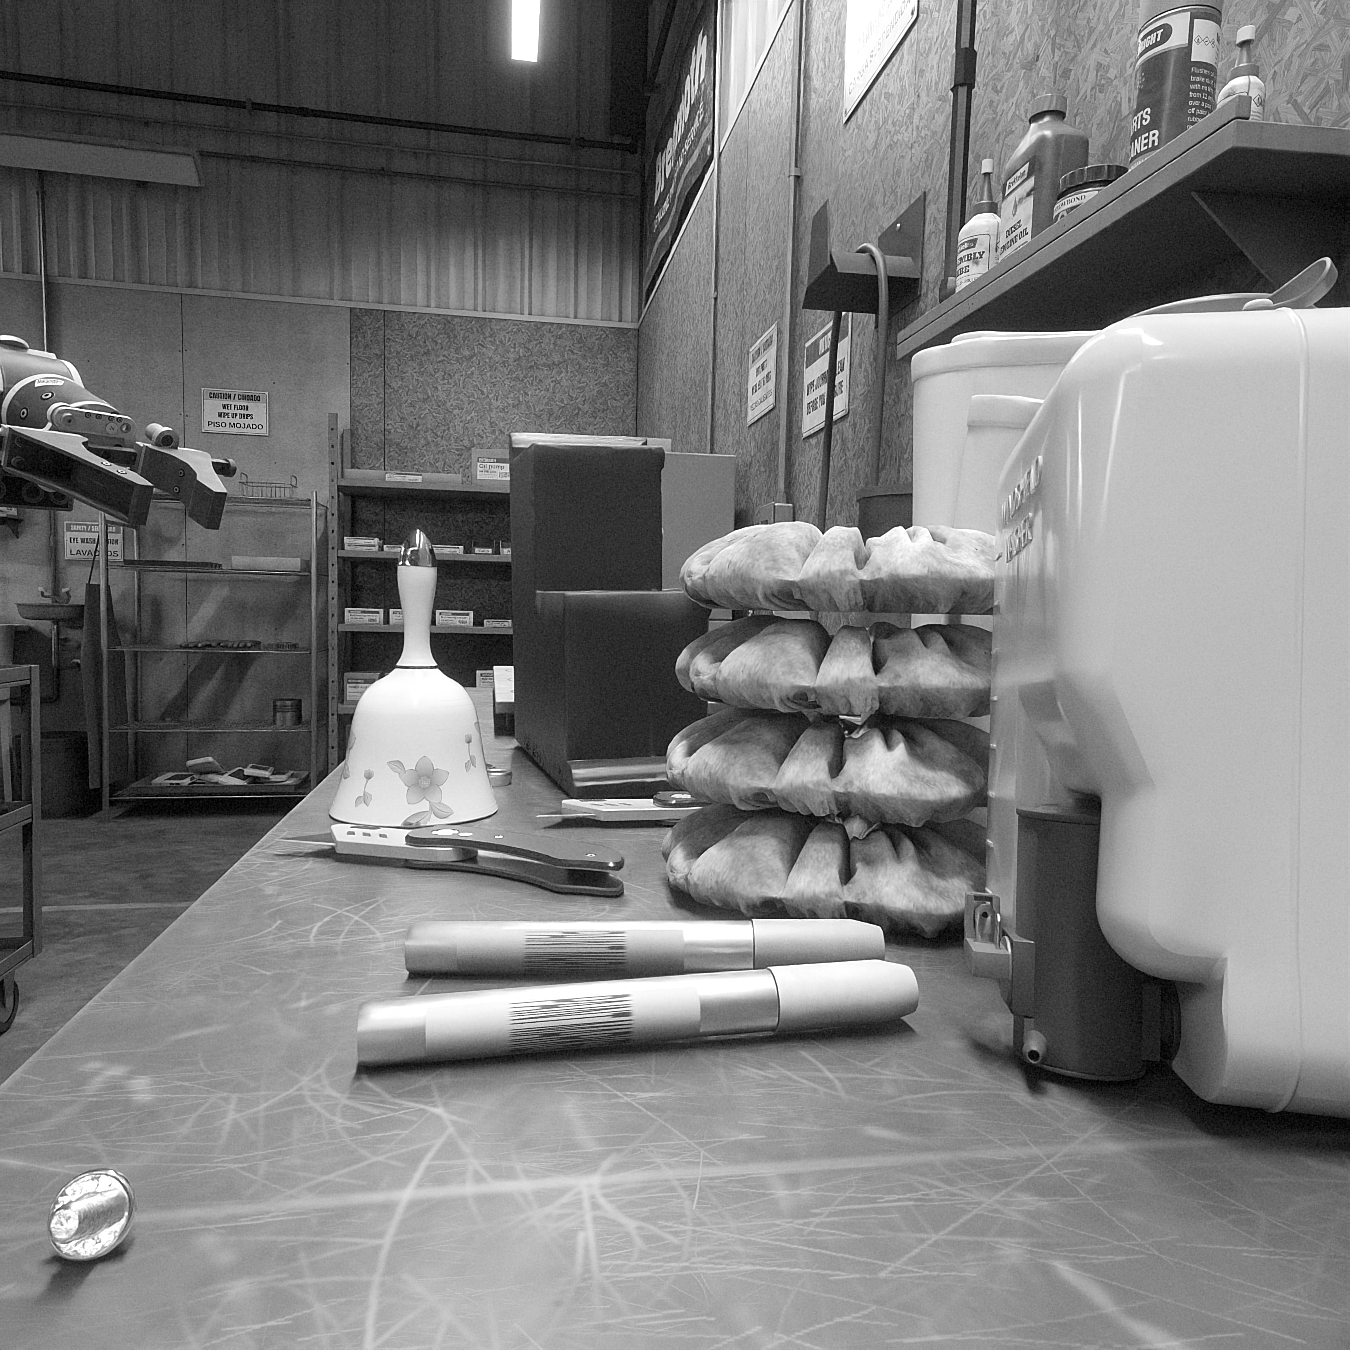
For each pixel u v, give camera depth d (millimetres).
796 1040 256
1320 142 738
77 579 4865
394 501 5077
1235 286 936
